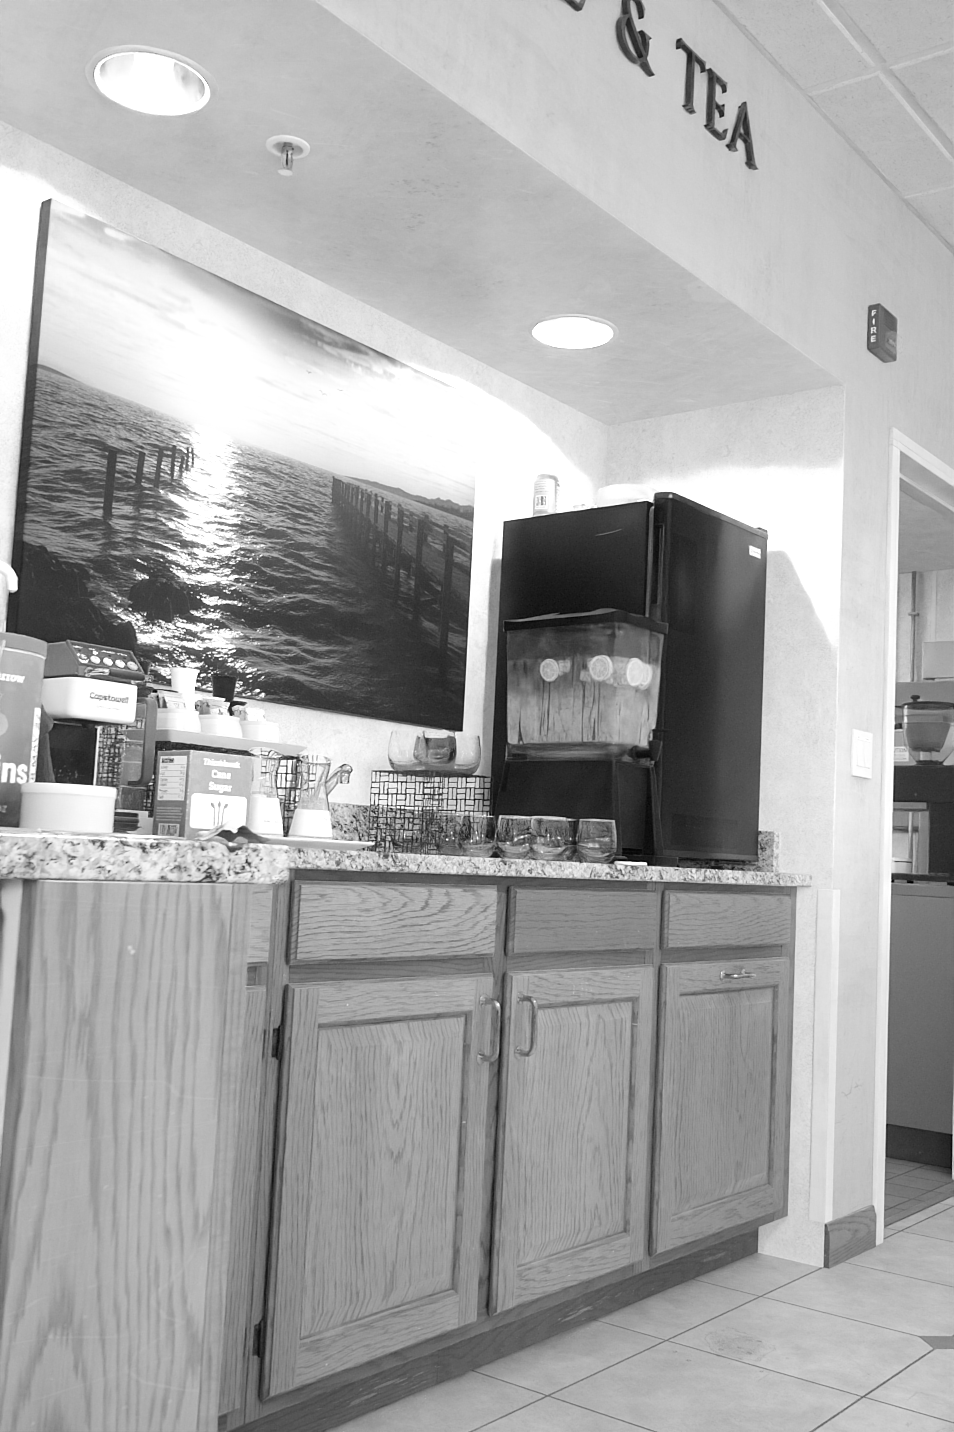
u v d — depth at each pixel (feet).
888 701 11.943
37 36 7.074
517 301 10.121
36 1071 2.909
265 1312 6.617
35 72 7.408
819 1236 10.829
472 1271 7.774
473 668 11.230
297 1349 6.709
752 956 10.618
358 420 10.038
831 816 11.139
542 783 9.928
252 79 7.371
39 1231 2.907
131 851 3.112
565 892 8.564
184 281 8.794
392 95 7.458
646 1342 8.884
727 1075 10.144
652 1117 9.428
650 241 9.059
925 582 23.731
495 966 8.098
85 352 8.195
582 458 12.536
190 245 9.002
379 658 10.163
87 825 3.662
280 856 3.469
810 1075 11.014
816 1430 7.610
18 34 7.065
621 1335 8.993
